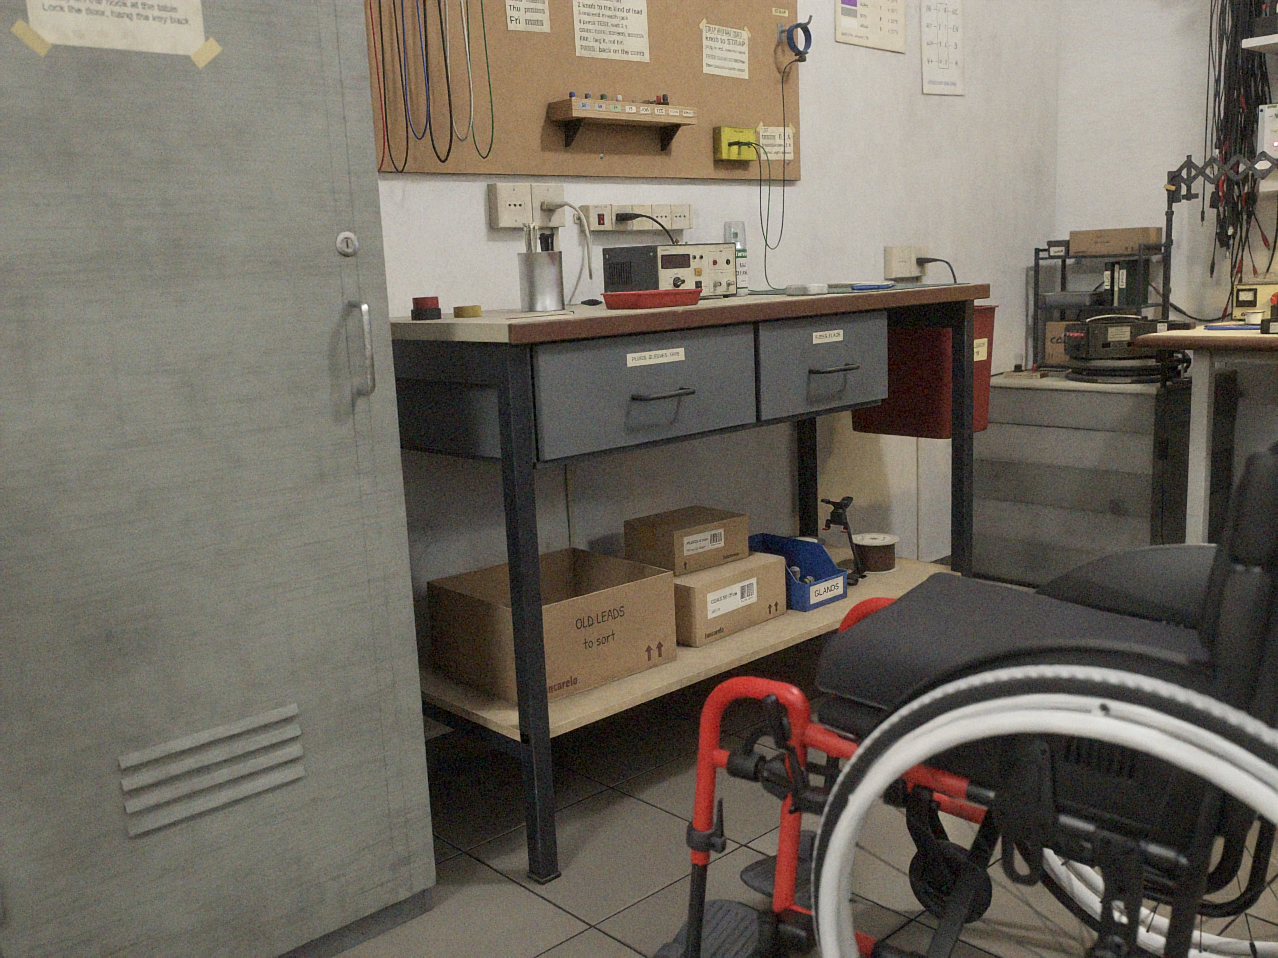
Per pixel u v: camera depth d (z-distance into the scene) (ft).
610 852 6.546
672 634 7.103
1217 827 3.623
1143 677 3.401
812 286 7.462
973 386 8.597
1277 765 3.191
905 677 4.174
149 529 4.790
